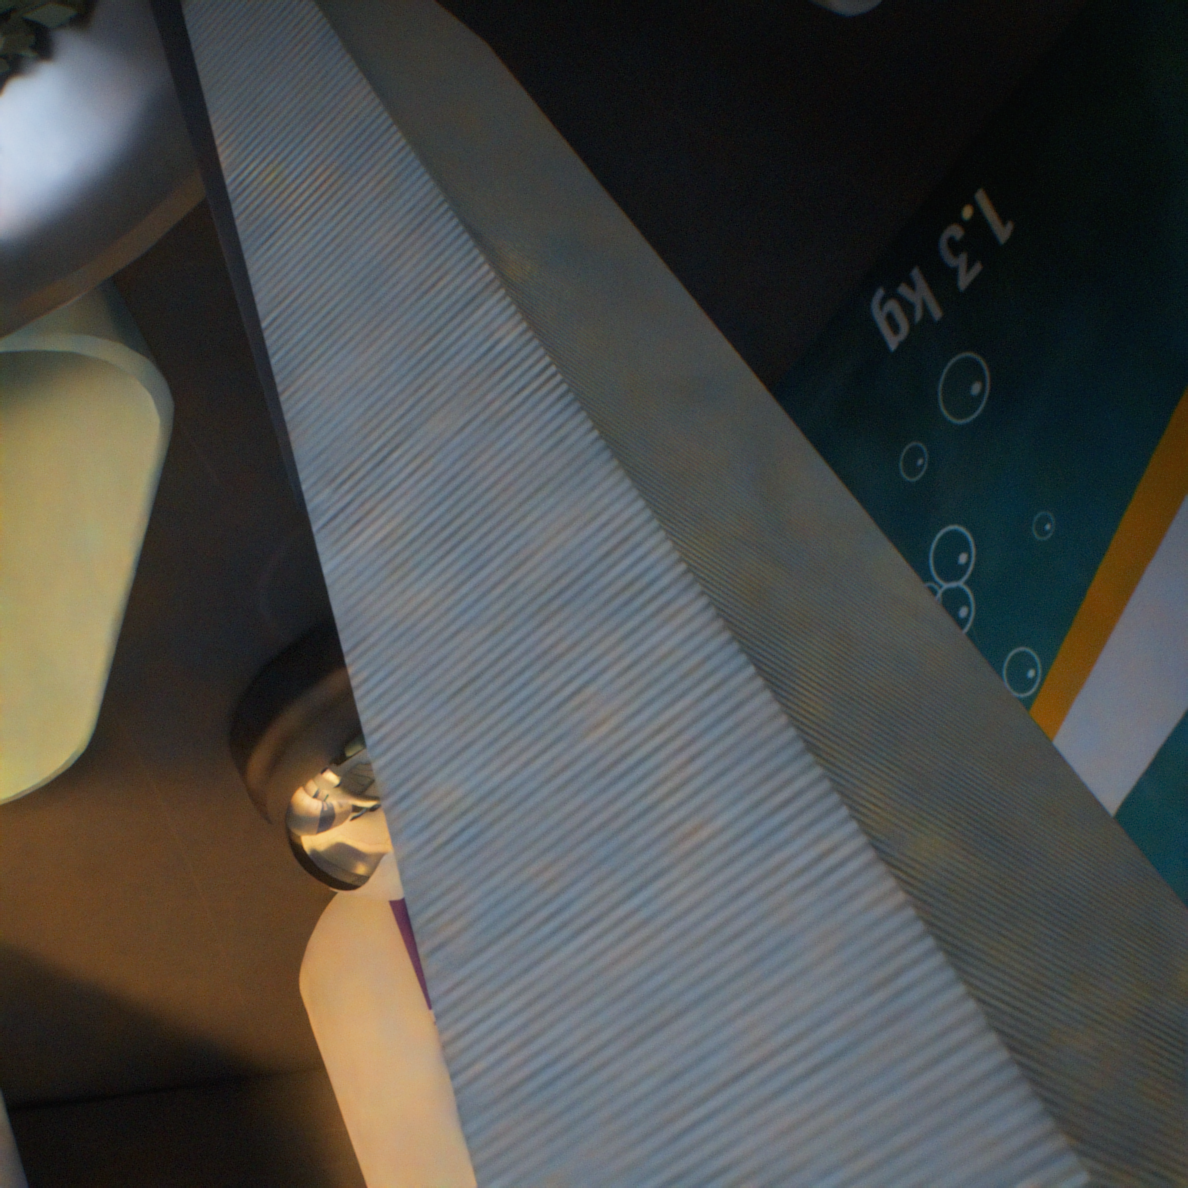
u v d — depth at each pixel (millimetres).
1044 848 54
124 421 292
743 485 60
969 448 362
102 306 272
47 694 345
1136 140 333
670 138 339
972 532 363
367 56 67
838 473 387
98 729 431
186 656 418
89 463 307
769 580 54
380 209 61
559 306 60
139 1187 568
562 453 53
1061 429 346
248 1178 579
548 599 51
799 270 375
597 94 327
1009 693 66
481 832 51
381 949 499
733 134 343
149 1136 576
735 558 53
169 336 343
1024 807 56
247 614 413
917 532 373
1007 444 356
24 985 512
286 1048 587
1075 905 52
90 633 323
